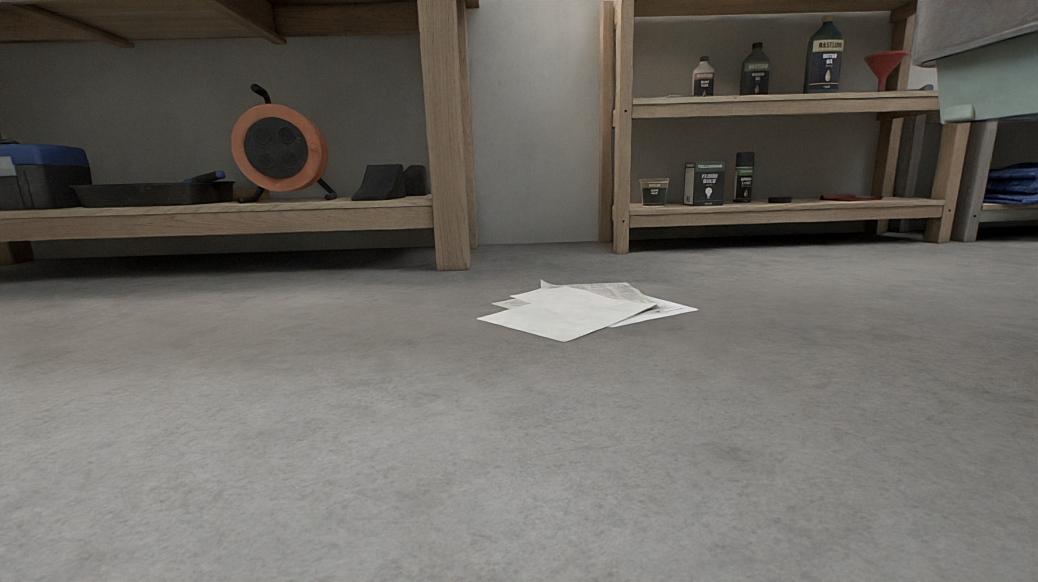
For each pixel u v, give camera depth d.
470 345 0.813
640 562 0.349
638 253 1.691
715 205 1.731
